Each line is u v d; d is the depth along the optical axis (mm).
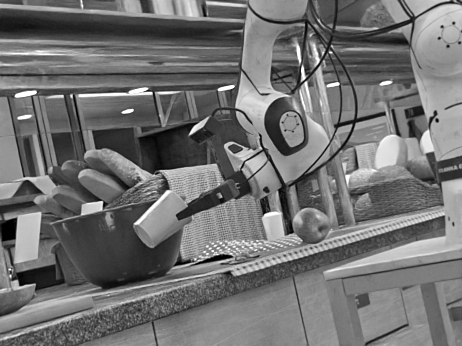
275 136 2104
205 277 1840
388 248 2463
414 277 1778
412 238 2575
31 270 4774
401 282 1792
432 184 3283
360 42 3671
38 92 2216
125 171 2784
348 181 3280
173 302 1718
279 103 2099
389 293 2420
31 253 2452
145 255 2177
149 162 6378
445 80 1924
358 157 3732
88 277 2230
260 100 2134
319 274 2189
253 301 1978
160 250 2192
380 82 3581
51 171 2850
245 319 1946
